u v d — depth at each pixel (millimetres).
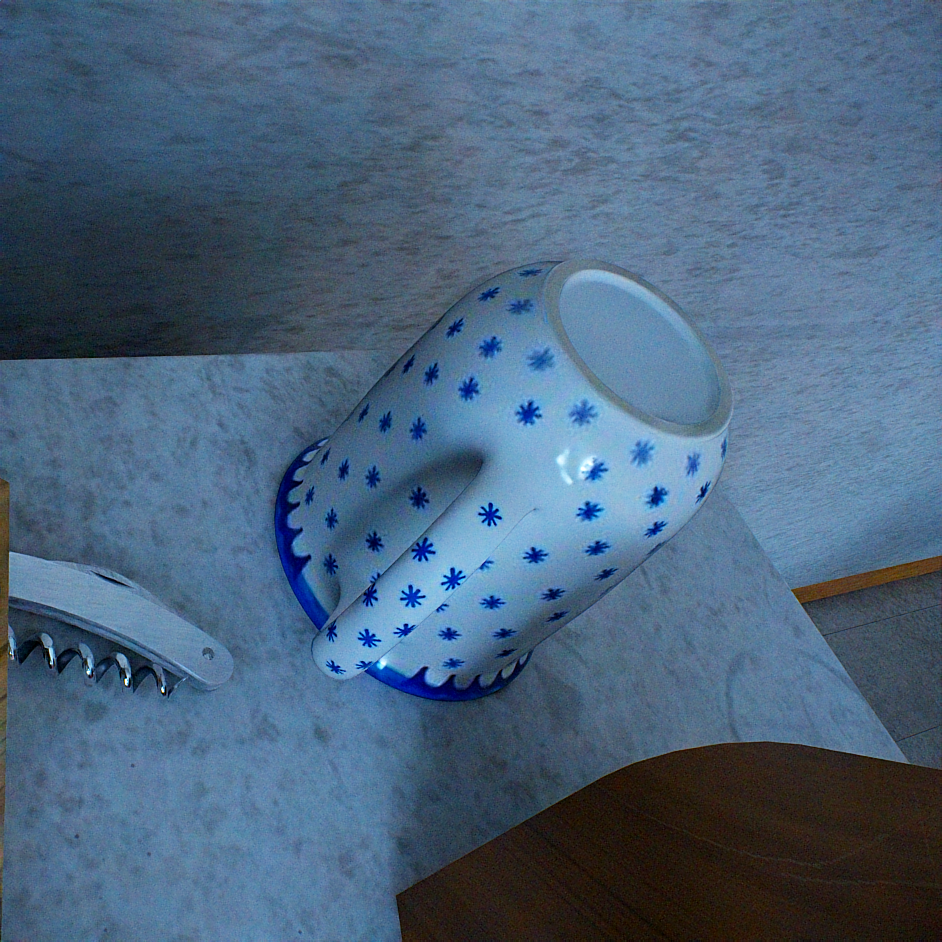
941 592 2340
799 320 934
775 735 376
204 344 617
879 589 2249
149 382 335
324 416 362
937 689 2150
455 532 244
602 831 220
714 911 200
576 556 271
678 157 648
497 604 285
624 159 627
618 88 571
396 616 250
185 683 285
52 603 271
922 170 787
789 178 722
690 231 729
